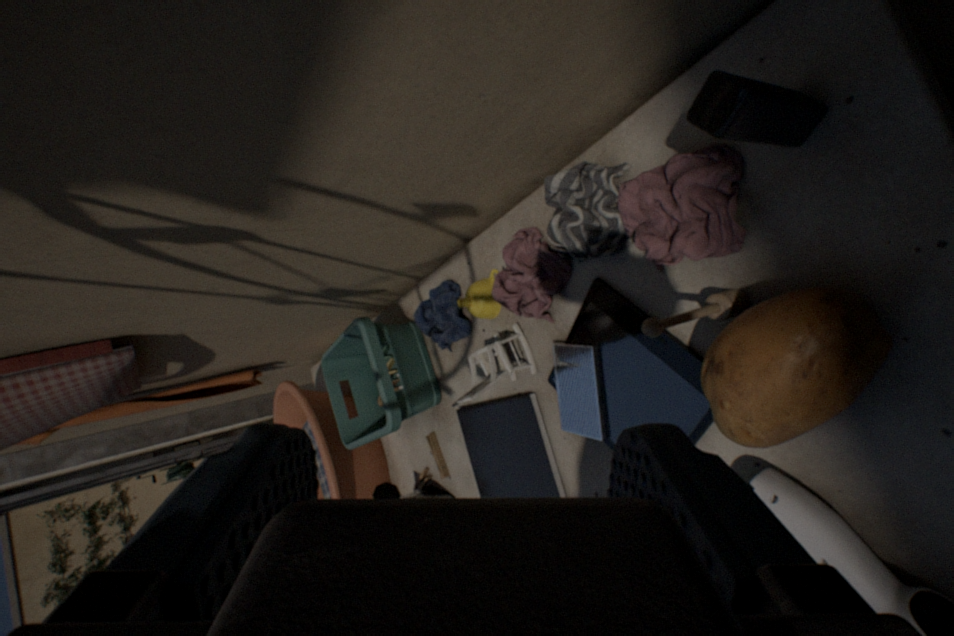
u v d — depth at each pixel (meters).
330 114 0.311
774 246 0.334
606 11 0.293
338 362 0.877
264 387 1.464
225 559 0.072
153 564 0.065
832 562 0.304
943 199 0.263
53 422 0.657
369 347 0.684
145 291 0.499
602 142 0.434
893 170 0.278
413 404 0.702
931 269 0.271
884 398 0.298
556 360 0.507
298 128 0.315
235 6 0.218
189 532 0.071
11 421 0.587
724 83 0.252
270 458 0.090
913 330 0.282
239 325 0.725
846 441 0.318
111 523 5.019
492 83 0.329
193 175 0.331
